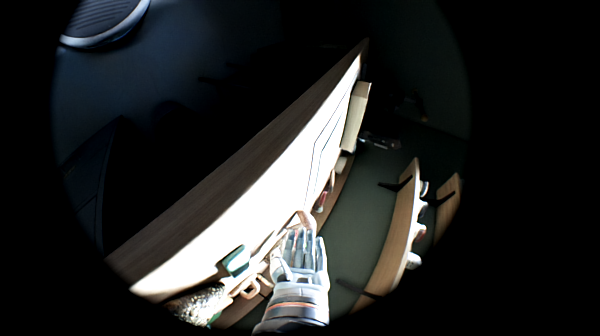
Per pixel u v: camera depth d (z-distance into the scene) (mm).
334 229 515
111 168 215
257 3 1018
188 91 860
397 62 814
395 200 504
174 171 745
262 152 131
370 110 1192
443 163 488
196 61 837
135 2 307
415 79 750
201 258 78
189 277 71
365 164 763
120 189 203
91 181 161
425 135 738
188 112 786
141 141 667
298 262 153
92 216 96
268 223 161
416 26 544
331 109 216
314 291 71
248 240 133
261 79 1265
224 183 108
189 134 788
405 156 688
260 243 174
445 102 585
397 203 467
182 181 917
